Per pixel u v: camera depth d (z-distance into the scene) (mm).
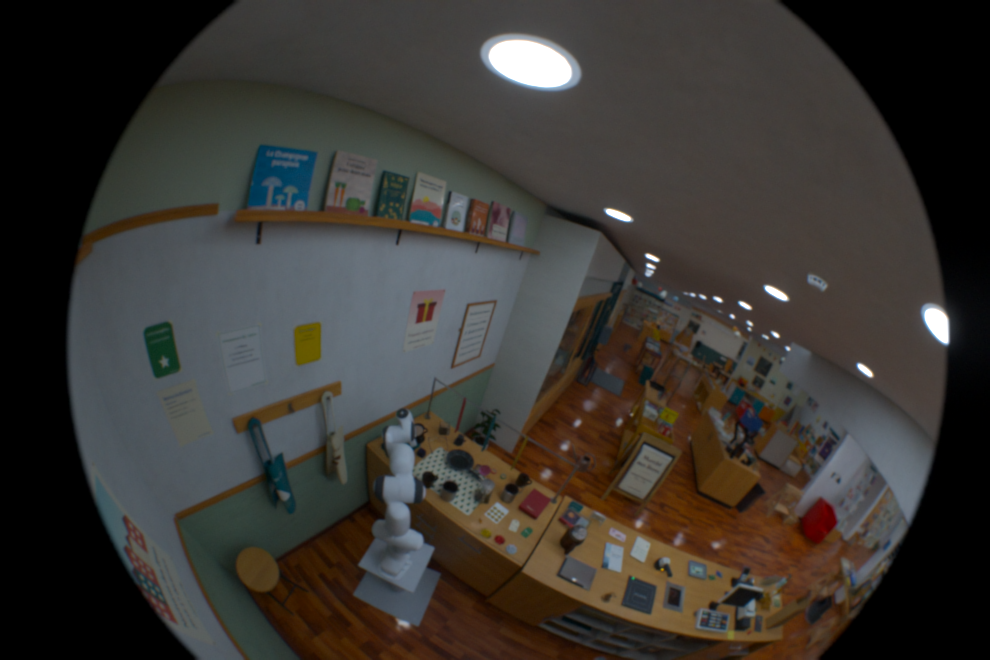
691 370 10426
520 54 336
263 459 929
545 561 1260
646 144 574
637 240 2450
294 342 987
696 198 765
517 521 1513
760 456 4684
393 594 1357
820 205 265
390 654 876
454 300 1950
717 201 680
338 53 297
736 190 525
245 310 720
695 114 325
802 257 562
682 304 13530
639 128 504
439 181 1274
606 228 2552
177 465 464
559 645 1220
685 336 11785
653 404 3816
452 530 1431
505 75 434
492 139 981
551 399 4167
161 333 379
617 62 279
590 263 2419
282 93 399
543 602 1175
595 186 1242
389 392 1756
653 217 1345
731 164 420
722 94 217
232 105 267
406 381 1875
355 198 902
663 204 1036
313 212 722
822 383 1783
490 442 3394
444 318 1946
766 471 4242
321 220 767
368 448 1683
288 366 1000
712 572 1177
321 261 957
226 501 740
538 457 3386
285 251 786
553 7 173
